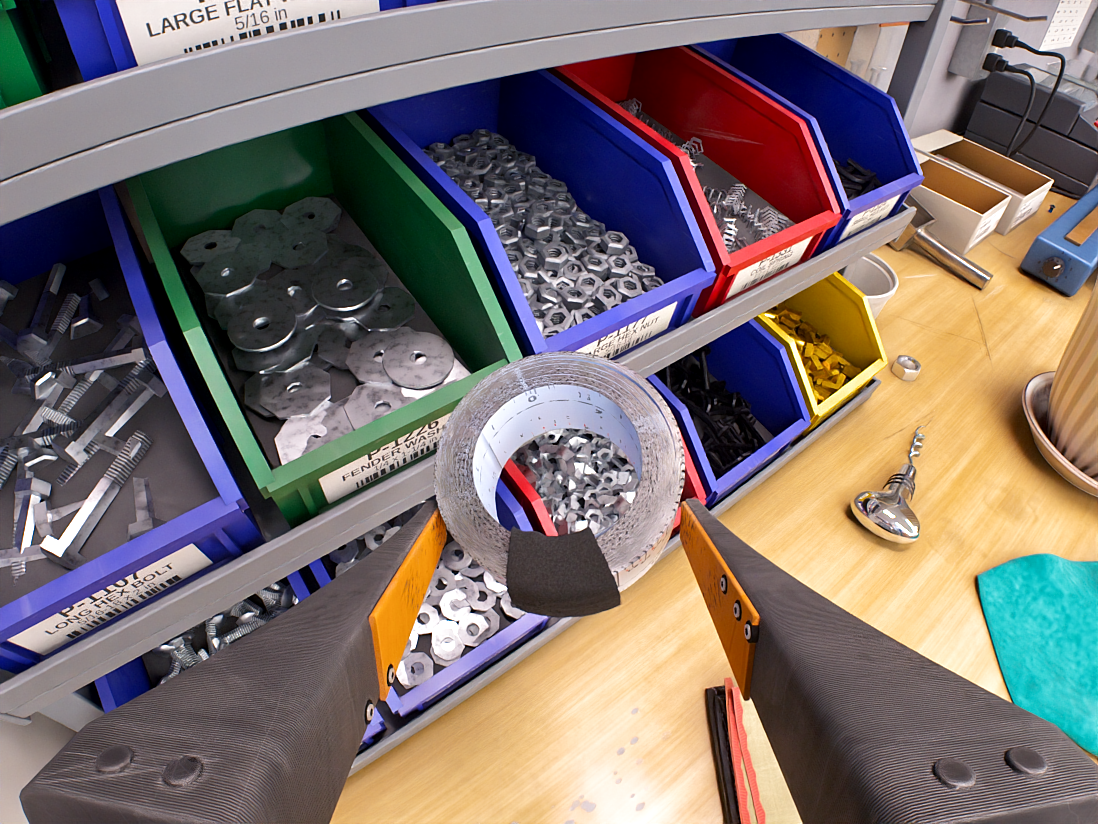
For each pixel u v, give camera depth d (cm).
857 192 40.4
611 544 13.3
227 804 5.3
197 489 20.2
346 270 28.3
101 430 20.7
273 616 30.9
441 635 32.1
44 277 25.0
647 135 28.8
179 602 19.0
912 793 5.3
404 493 23.6
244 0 13.5
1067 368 44.5
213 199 28.9
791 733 7.7
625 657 36.4
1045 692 33.4
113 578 16.7
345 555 34.0
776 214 35.7
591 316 27.8
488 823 29.6
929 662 7.5
